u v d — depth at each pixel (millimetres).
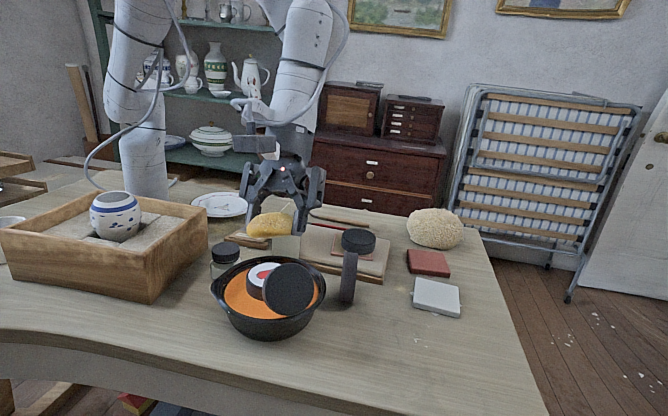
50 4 2208
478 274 807
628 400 1516
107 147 2366
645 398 1542
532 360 1635
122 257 589
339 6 2071
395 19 2030
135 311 603
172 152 2268
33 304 600
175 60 2185
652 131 1844
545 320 1900
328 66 557
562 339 1780
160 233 700
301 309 535
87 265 610
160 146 821
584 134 1738
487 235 2414
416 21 2015
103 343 542
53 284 642
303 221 526
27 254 624
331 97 1955
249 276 599
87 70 2355
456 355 583
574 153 1777
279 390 510
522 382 546
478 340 619
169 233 649
